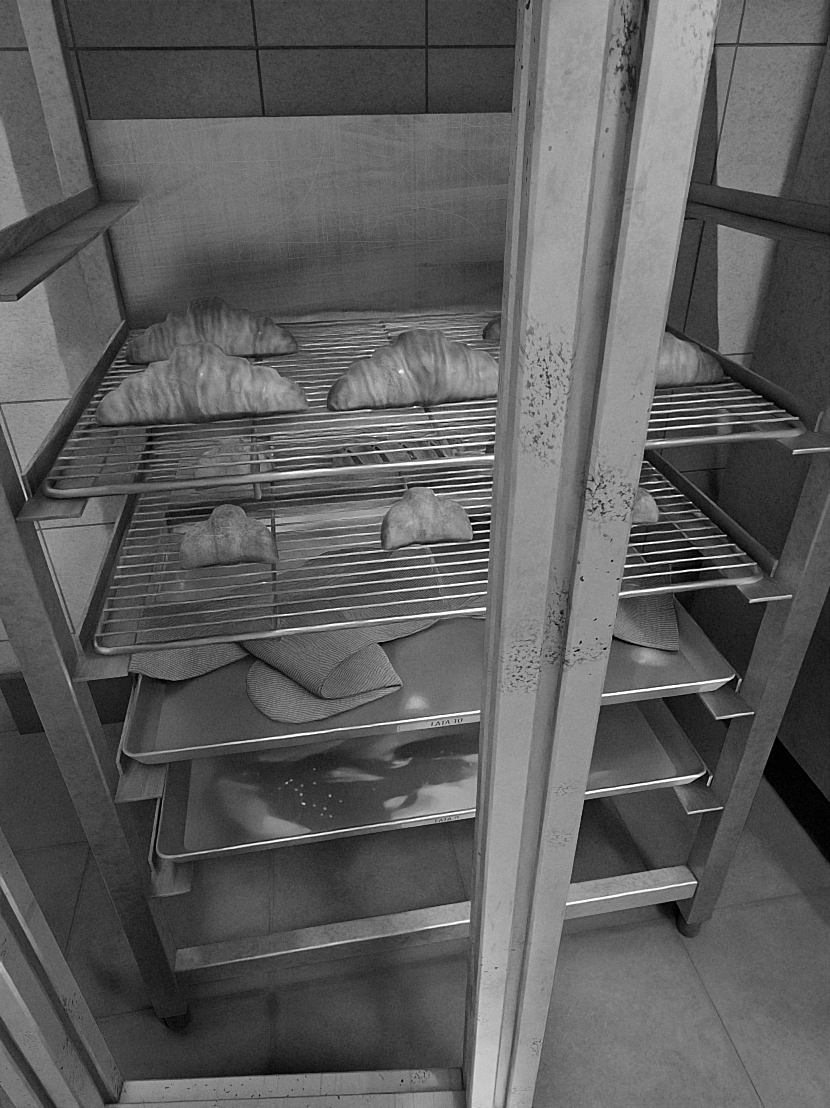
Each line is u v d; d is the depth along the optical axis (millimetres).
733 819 623
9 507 370
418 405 484
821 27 694
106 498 824
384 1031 654
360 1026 658
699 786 634
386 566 710
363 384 470
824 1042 642
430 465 418
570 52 165
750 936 724
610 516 230
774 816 843
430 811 610
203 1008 671
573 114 171
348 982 689
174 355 456
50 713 442
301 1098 481
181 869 572
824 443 443
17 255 404
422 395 475
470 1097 449
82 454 443
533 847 329
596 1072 624
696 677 585
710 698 570
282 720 548
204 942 725
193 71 631
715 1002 671
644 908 750
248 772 648
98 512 831
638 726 690
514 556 237
